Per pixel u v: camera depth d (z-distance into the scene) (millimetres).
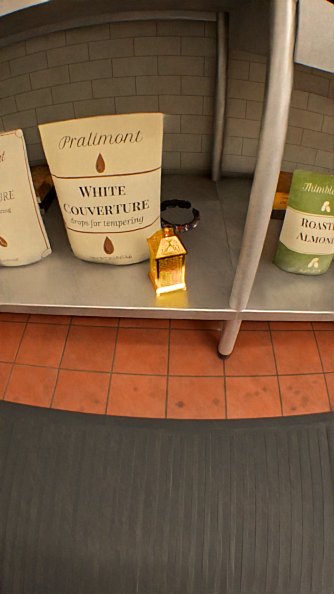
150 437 684
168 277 659
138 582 440
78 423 706
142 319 921
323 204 588
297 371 787
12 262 752
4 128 932
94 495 586
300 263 685
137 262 760
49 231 864
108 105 891
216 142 923
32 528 514
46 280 729
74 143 559
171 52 731
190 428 697
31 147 1010
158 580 444
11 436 671
